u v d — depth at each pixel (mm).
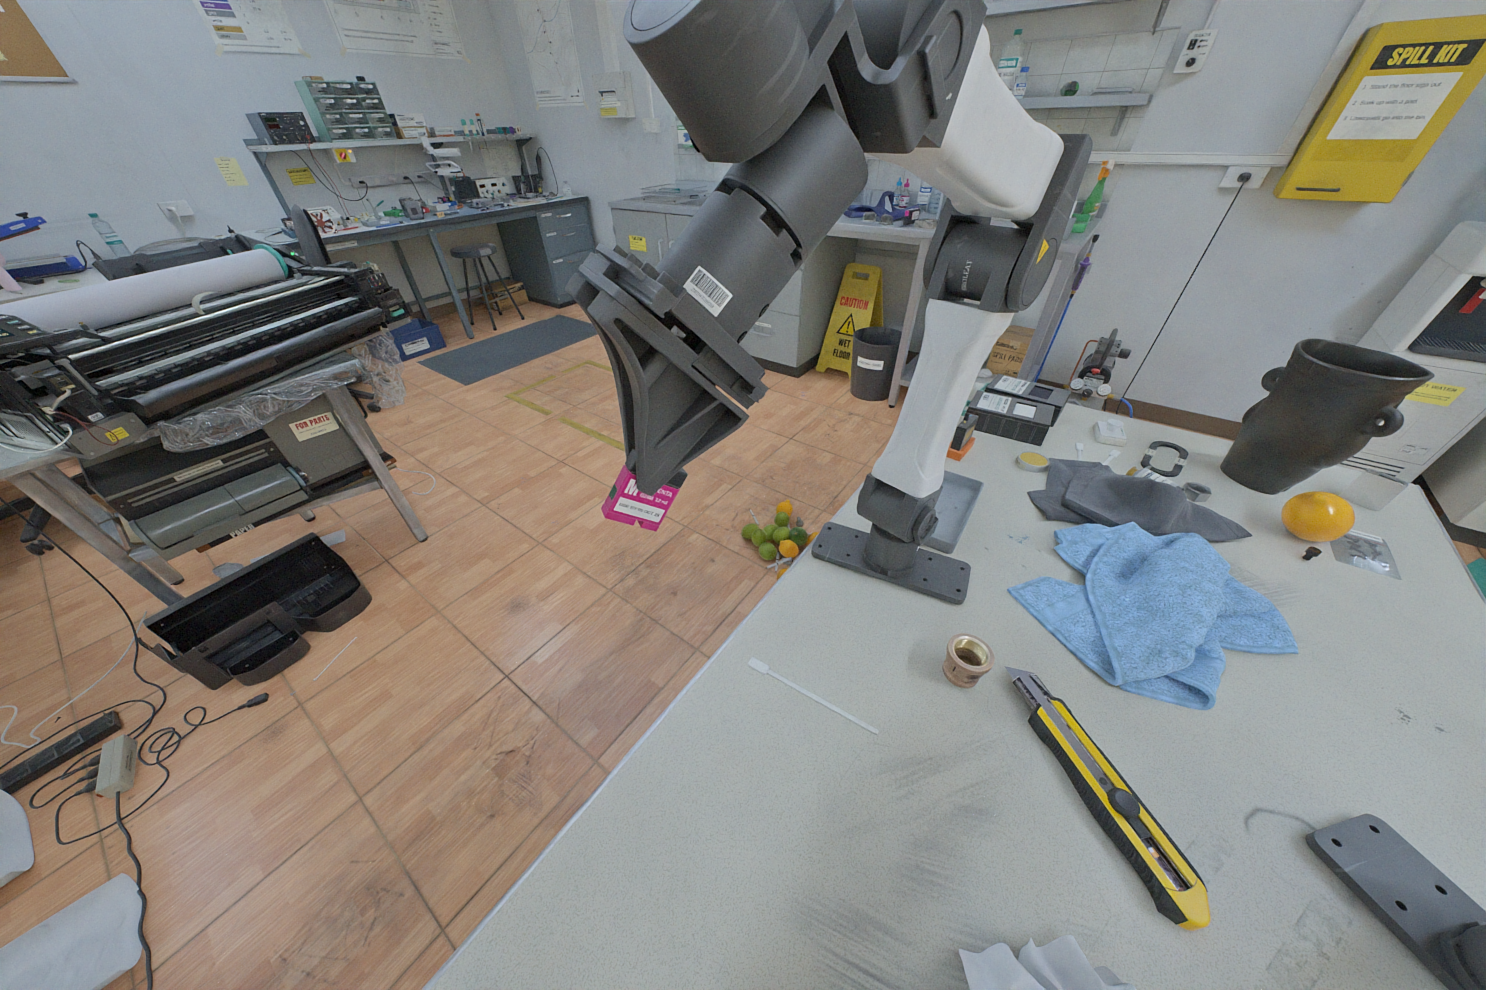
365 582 1695
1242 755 445
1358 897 360
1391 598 579
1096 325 2355
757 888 377
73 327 1151
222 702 1352
